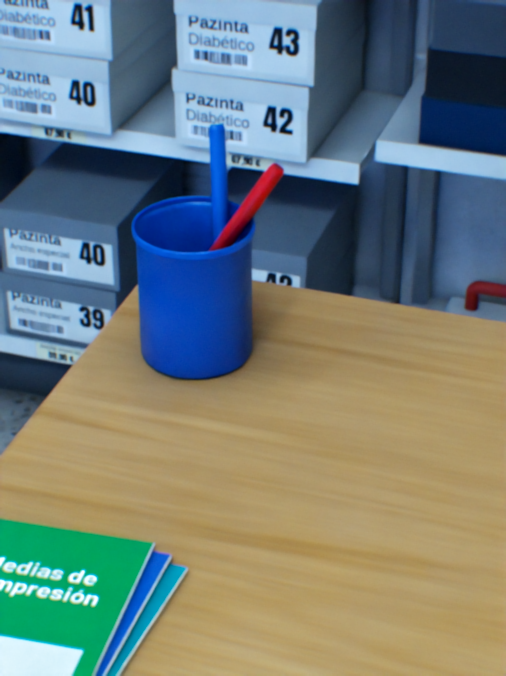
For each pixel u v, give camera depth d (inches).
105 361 37.13
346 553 31.00
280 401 35.65
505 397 35.77
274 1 80.01
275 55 81.58
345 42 86.95
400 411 35.29
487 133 79.38
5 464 33.59
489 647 28.69
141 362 37.09
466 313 95.77
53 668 27.75
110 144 88.87
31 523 31.29
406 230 99.60
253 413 35.24
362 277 101.62
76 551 30.54
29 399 99.56
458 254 98.34
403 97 92.43
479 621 29.29
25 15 85.33
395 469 33.40
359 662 28.36
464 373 36.64
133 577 29.87
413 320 38.72
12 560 30.31
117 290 92.19
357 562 30.77
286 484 32.96
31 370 99.05
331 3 82.17
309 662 28.36
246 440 34.33
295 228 89.48
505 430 34.64
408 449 34.03
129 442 34.28
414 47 92.89
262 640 28.86
